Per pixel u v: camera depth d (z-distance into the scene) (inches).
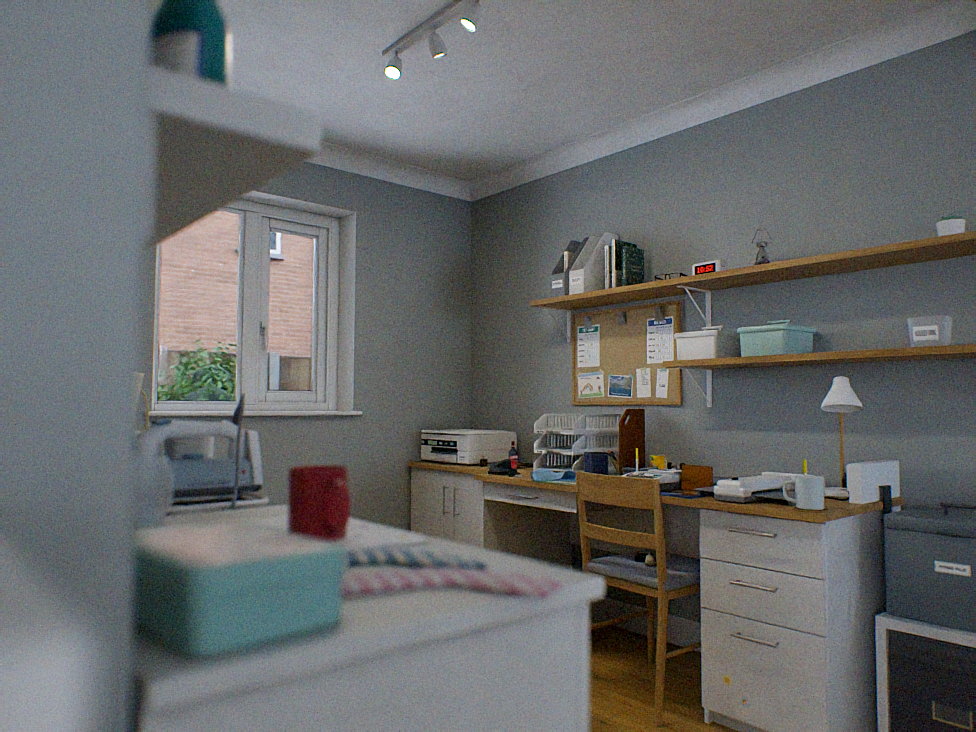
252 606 21.93
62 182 16.83
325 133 140.18
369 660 23.98
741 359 106.79
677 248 128.48
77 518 16.77
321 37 103.72
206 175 31.03
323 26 100.71
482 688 27.09
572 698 30.24
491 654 27.44
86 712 5.80
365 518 151.70
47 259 16.57
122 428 17.47
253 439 56.27
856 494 90.72
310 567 23.29
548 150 149.05
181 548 23.98
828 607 82.85
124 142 17.75
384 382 156.04
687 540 122.24
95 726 16.85
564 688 29.95
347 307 154.21
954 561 80.82
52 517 16.44
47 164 16.65
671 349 128.03
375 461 153.82
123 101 17.77
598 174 143.40
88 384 17.03
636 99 124.22
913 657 81.83
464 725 26.47
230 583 21.40
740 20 98.78
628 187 137.48
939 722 79.91
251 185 32.41
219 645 21.17
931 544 82.63
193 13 26.87
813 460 108.48
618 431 134.59
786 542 85.89
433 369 164.77
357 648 23.18
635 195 136.13
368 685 23.92
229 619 21.41
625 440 127.22
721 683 91.67
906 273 99.63
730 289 120.16
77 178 17.04
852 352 94.67
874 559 91.64
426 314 164.07
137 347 17.77
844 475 93.08
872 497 92.15
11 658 5.48
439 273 166.94
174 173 30.77
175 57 26.87
